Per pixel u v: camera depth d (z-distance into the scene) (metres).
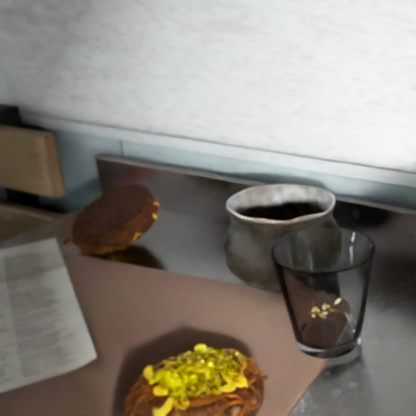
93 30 0.856
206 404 0.470
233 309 0.645
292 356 0.573
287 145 0.780
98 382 0.545
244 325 0.619
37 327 0.620
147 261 0.747
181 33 0.793
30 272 0.718
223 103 0.801
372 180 0.736
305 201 0.716
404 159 0.716
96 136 0.919
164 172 0.853
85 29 0.862
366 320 0.628
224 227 0.827
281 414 0.506
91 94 0.899
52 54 0.906
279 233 0.631
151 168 0.861
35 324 0.625
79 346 0.589
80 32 0.868
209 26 0.771
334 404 0.519
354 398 0.525
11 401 0.525
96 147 0.927
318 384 0.542
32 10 0.894
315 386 0.540
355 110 0.722
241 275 0.647
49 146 0.897
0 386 0.542
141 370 0.559
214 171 0.842
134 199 0.770
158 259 0.751
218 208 0.832
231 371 0.497
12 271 0.727
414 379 0.546
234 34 0.759
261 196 0.712
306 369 0.556
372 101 0.709
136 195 0.776
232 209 0.667
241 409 0.477
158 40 0.813
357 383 0.542
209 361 0.503
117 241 0.740
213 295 0.670
